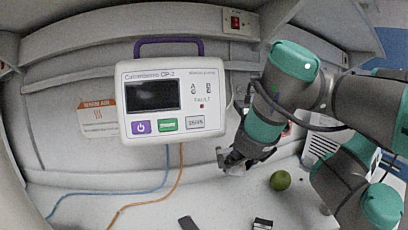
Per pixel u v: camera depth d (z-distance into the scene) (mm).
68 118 311
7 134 199
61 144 316
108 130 359
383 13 346
